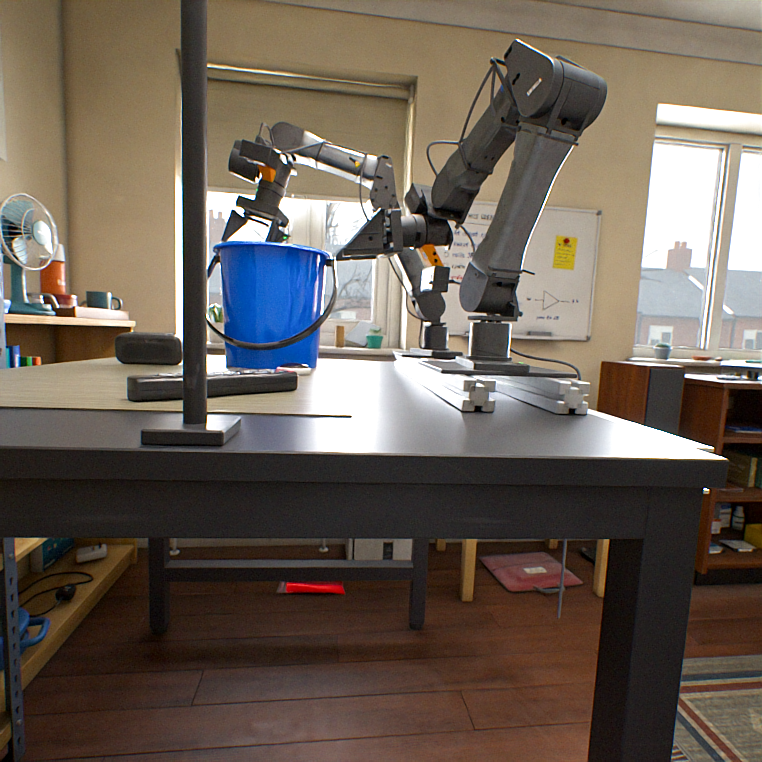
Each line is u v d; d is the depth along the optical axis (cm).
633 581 38.2
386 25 187.3
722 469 35.7
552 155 56.0
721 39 201.2
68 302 143.2
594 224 206.2
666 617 37.9
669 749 39.3
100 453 31.7
